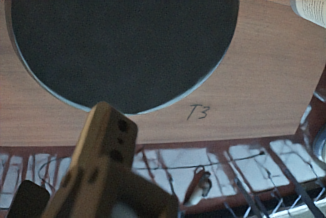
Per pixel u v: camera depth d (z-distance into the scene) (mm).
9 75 383
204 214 2685
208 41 342
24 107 420
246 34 450
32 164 1808
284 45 483
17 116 425
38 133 455
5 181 1833
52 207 73
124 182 61
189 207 2581
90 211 53
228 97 518
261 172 2570
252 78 507
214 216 2676
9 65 374
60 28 285
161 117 504
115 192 58
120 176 61
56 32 286
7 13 267
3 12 329
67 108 443
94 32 298
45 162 1827
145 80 351
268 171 2589
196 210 2647
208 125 545
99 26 296
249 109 551
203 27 329
